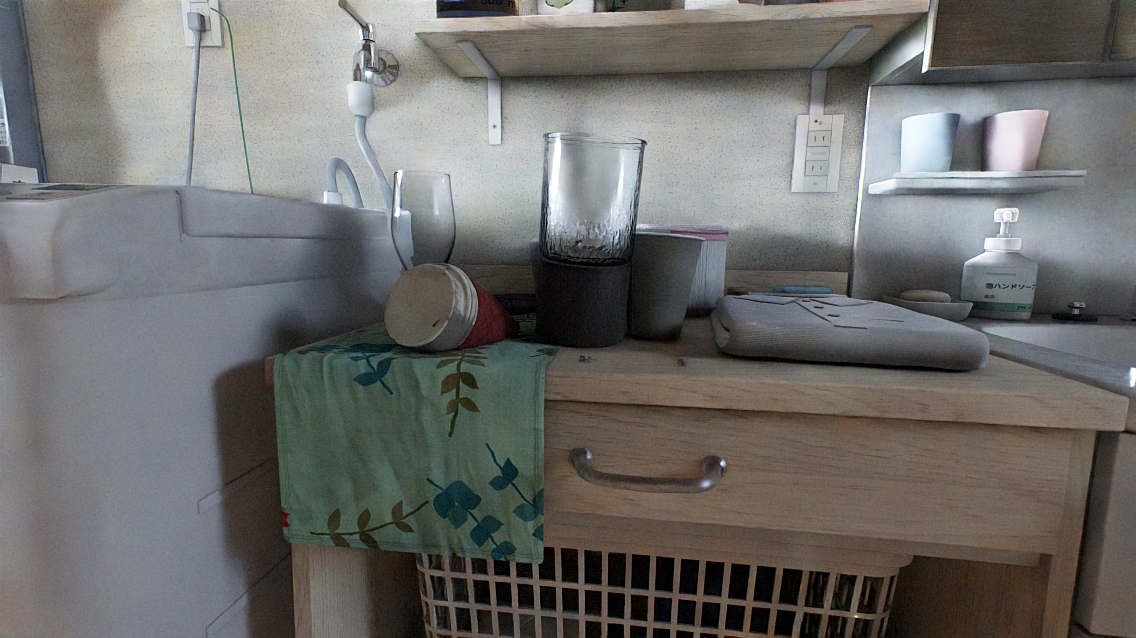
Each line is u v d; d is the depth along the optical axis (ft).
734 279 2.970
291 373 1.506
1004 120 2.523
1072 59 2.161
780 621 2.368
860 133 2.839
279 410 1.525
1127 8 2.118
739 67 2.815
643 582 2.257
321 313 2.133
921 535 1.402
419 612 2.585
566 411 1.478
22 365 1.233
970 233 2.797
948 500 1.381
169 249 1.429
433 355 1.551
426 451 1.484
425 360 1.481
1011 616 1.532
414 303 1.607
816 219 2.923
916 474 1.382
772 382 1.358
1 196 1.307
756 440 1.422
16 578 1.312
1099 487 1.389
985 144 2.616
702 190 2.977
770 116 2.882
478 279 3.155
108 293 1.283
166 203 1.421
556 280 1.693
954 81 2.696
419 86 3.097
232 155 3.297
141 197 1.358
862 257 2.877
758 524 1.453
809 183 2.881
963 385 1.336
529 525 1.477
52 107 3.402
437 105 3.099
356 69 2.824
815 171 2.864
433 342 1.542
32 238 1.175
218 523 1.644
